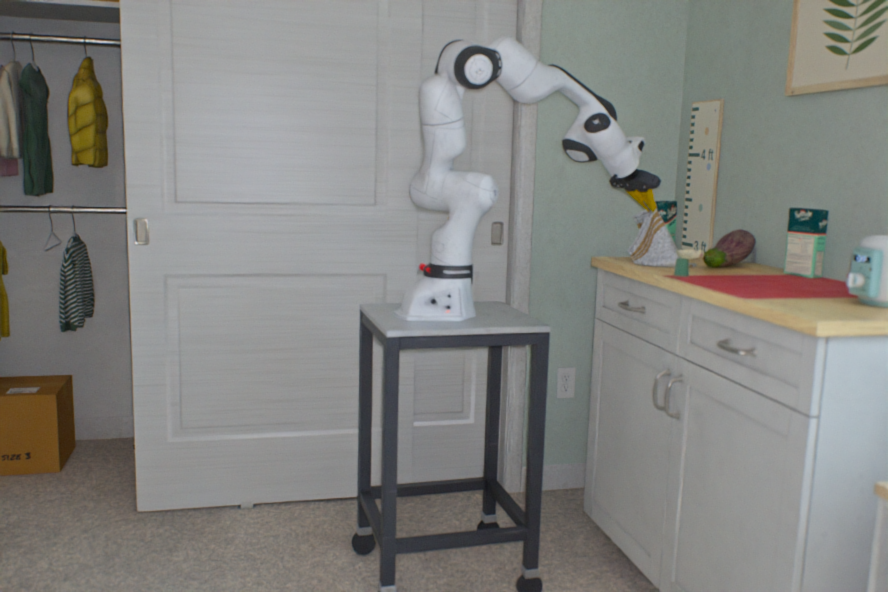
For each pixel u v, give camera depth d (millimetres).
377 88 2612
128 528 2555
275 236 2606
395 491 2038
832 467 1547
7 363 3233
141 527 2564
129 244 2506
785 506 1592
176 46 2448
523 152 2729
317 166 2603
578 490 2958
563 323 2877
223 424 2667
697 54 2743
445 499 2845
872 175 1976
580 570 2371
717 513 1839
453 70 1966
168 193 2517
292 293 2650
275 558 2390
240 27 2482
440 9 2653
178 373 2612
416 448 2879
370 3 2560
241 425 2683
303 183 2602
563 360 2900
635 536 2236
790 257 2123
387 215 2681
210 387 2637
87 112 2785
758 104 2417
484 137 2754
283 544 2478
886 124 1931
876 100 1961
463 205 2081
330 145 2602
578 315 2886
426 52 2665
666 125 2847
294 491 2758
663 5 2773
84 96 2782
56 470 2979
